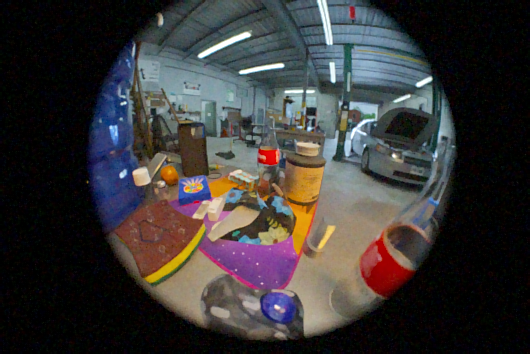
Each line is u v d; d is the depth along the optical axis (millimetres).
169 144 1789
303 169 235
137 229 115
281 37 3584
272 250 153
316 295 91
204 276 105
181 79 4357
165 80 3756
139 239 103
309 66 4656
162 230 127
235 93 7540
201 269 113
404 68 3310
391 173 1840
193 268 111
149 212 153
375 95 7393
